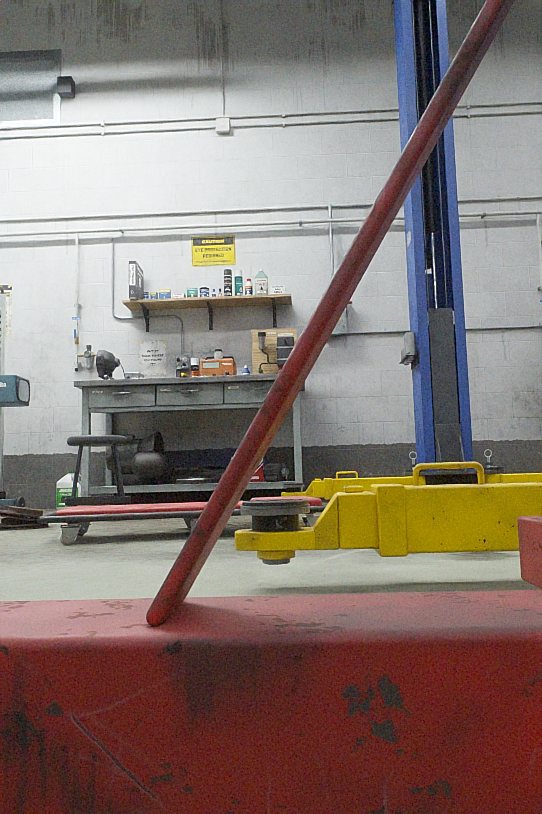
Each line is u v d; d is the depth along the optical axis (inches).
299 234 198.06
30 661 7.00
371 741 6.77
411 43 165.15
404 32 165.55
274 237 198.27
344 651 6.88
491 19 8.01
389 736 6.77
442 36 165.02
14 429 195.16
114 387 171.19
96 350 196.74
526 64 200.94
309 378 193.21
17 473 193.70
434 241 164.25
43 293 199.33
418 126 7.92
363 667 6.85
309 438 191.31
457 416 155.11
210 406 170.02
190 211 199.30
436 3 166.07
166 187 201.38
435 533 43.35
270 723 6.83
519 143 198.33
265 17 206.10
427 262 169.96
